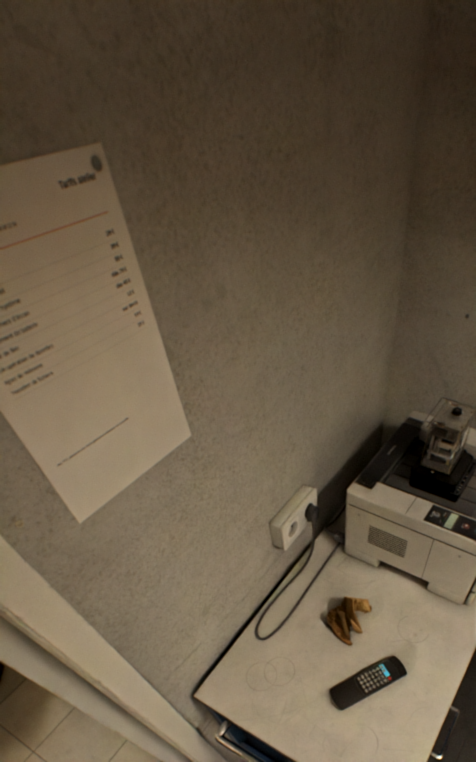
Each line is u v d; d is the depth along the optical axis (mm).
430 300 997
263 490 861
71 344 416
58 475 464
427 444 1085
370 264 852
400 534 952
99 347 442
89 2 326
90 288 410
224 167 483
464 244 886
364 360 1014
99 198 386
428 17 684
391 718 880
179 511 665
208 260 517
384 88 664
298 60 508
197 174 459
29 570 472
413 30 666
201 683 986
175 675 867
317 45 523
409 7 636
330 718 883
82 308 411
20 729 1750
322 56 536
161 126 408
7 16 293
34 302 375
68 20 320
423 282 977
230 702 908
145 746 1174
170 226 457
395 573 1092
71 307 403
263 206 555
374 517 957
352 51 576
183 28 389
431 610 1026
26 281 364
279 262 625
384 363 1128
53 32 316
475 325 987
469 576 933
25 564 465
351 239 758
